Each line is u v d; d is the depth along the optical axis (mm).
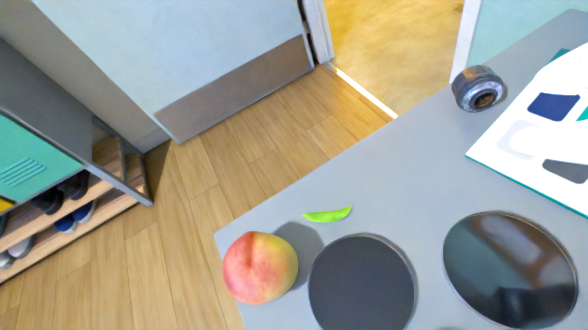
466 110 407
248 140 1579
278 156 1453
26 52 1184
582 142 103
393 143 418
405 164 392
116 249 1354
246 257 289
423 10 1917
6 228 1315
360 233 350
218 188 1424
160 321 1095
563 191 315
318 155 1392
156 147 1745
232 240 388
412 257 319
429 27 1788
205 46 1401
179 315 1091
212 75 1515
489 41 706
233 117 1734
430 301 290
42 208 1259
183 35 1321
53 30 1182
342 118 1502
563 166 332
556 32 471
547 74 83
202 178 1493
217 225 1294
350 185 394
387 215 355
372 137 435
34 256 1377
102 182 1342
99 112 1475
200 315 1071
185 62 1404
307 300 319
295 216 386
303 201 397
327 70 1783
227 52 1473
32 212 1337
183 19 1278
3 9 1074
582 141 103
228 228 401
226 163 1515
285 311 318
